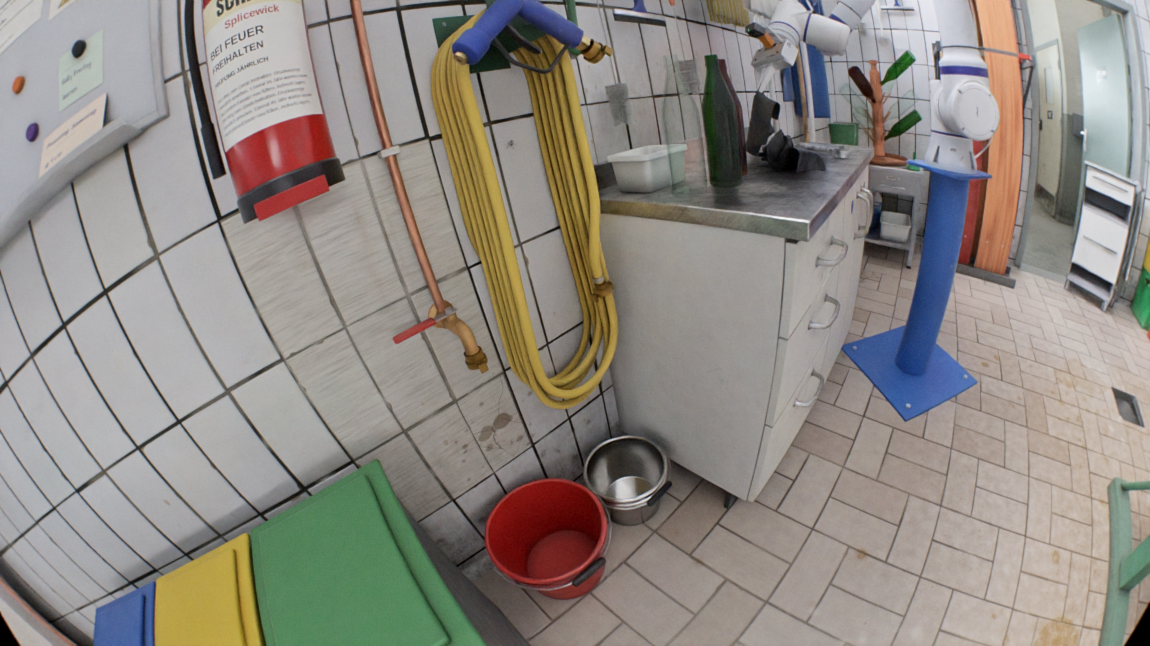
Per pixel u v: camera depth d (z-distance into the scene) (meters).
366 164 0.518
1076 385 0.510
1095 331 0.569
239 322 0.429
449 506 0.773
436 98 0.539
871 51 1.641
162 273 0.326
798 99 1.531
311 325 0.514
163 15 0.201
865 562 0.592
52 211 0.145
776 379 0.603
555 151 0.686
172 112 0.279
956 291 1.378
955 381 0.924
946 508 0.584
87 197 0.199
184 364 0.367
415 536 0.390
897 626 0.396
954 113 0.531
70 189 0.169
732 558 0.755
